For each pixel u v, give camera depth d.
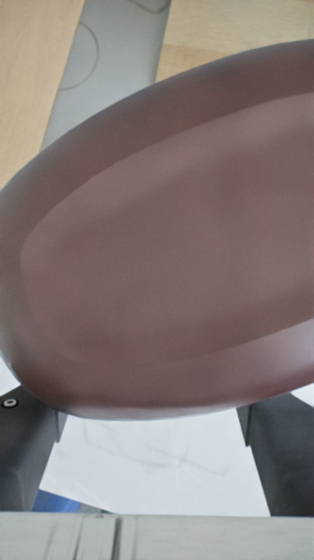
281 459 0.097
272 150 0.075
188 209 0.077
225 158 0.076
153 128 0.076
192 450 0.303
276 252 0.076
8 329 0.081
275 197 0.076
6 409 0.112
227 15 0.324
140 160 0.076
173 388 0.078
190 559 0.063
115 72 0.331
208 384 0.078
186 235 0.077
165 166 0.077
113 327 0.079
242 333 0.076
